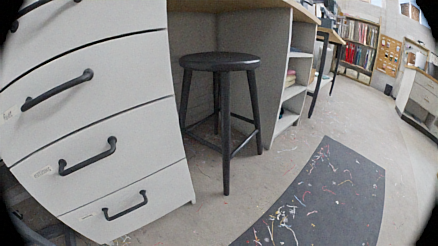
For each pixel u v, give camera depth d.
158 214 0.424
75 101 0.168
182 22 0.666
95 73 0.177
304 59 0.834
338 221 0.421
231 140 0.947
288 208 0.532
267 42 0.609
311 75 1.147
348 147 0.820
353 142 0.867
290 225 0.463
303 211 0.507
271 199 0.585
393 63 1.888
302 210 0.512
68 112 0.164
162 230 0.459
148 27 0.202
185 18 0.664
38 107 0.116
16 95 0.074
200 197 0.606
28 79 0.088
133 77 0.227
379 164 0.633
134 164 0.297
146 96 0.259
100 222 0.272
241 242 0.427
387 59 2.010
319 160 0.752
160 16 0.204
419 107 0.912
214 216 0.529
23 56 0.066
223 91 0.453
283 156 0.811
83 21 0.124
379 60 2.239
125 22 0.172
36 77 0.099
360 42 2.361
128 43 0.194
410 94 0.932
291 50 0.690
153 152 0.321
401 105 1.204
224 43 0.820
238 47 0.754
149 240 0.413
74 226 0.210
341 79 2.763
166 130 0.322
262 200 0.585
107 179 0.259
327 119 1.162
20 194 0.261
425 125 0.795
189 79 0.549
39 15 0.059
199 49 0.813
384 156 0.681
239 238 0.441
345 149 0.806
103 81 0.192
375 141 0.844
